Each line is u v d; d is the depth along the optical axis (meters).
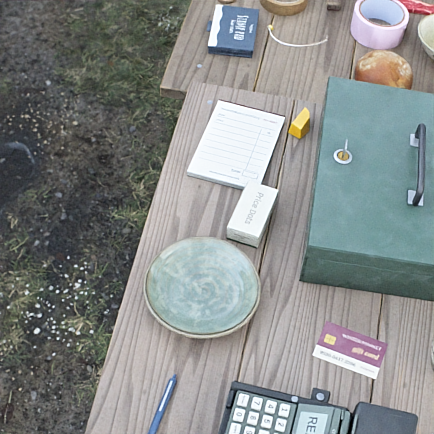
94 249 2.063
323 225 0.961
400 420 0.882
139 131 2.279
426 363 0.987
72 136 2.243
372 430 0.872
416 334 1.006
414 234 0.971
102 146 2.236
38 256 2.032
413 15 1.407
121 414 0.906
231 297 0.987
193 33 1.315
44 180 2.154
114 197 2.152
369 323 1.006
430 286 0.997
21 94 2.303
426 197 1.002
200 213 1.059
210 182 1.086
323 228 0.959
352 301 1.019
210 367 0.950
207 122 1.140
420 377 0.976
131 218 2.125
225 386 0.940
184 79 1.258
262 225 1.024
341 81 1.088
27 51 2.396
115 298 1.999
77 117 2.280
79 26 2.476
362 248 0.951
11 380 1.853
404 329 1.007
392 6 1.353
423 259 0.954
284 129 1.150
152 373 0.937
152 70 2.408
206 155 1.097
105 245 2.073
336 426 0.876
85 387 1.869
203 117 1.144
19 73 2.346
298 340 0.982
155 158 2.236
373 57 1.255
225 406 0.912
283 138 1.141
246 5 1.367
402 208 0.988
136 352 0.947
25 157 2.187
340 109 1.060
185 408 0.920
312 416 0.887
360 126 1.049
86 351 1.916
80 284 2.006
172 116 2.312
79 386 1.869
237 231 1.018
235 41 1.287
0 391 1.835
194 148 1.113
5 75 2.336
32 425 1.804
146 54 2.440
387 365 0.979
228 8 1.328
